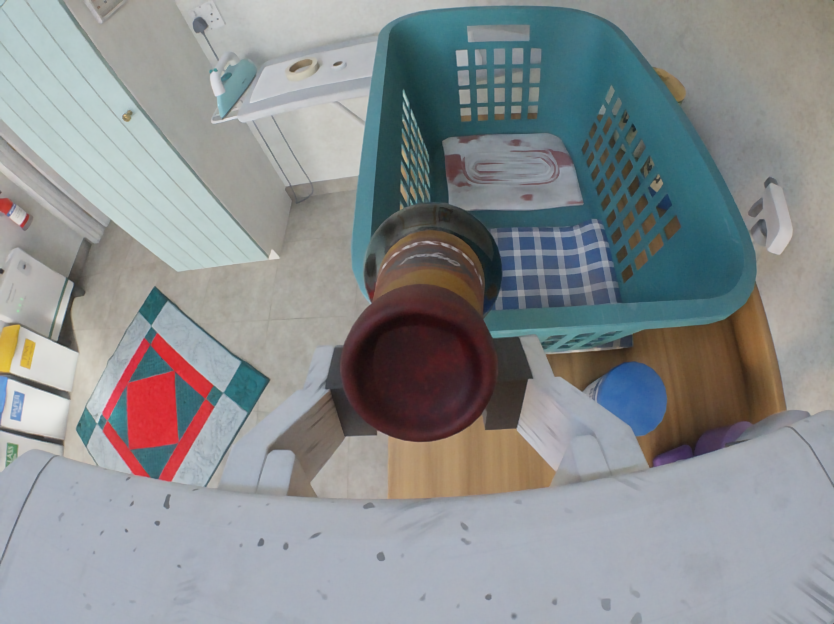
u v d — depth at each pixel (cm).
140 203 120.1
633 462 5.5
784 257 36.5
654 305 25.8
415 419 6.4
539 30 49.9
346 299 163.5
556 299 54.2
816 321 30.4
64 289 179.5
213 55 107.3
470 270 10.5
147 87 81.3
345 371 6.0
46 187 160.8
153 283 188.1
